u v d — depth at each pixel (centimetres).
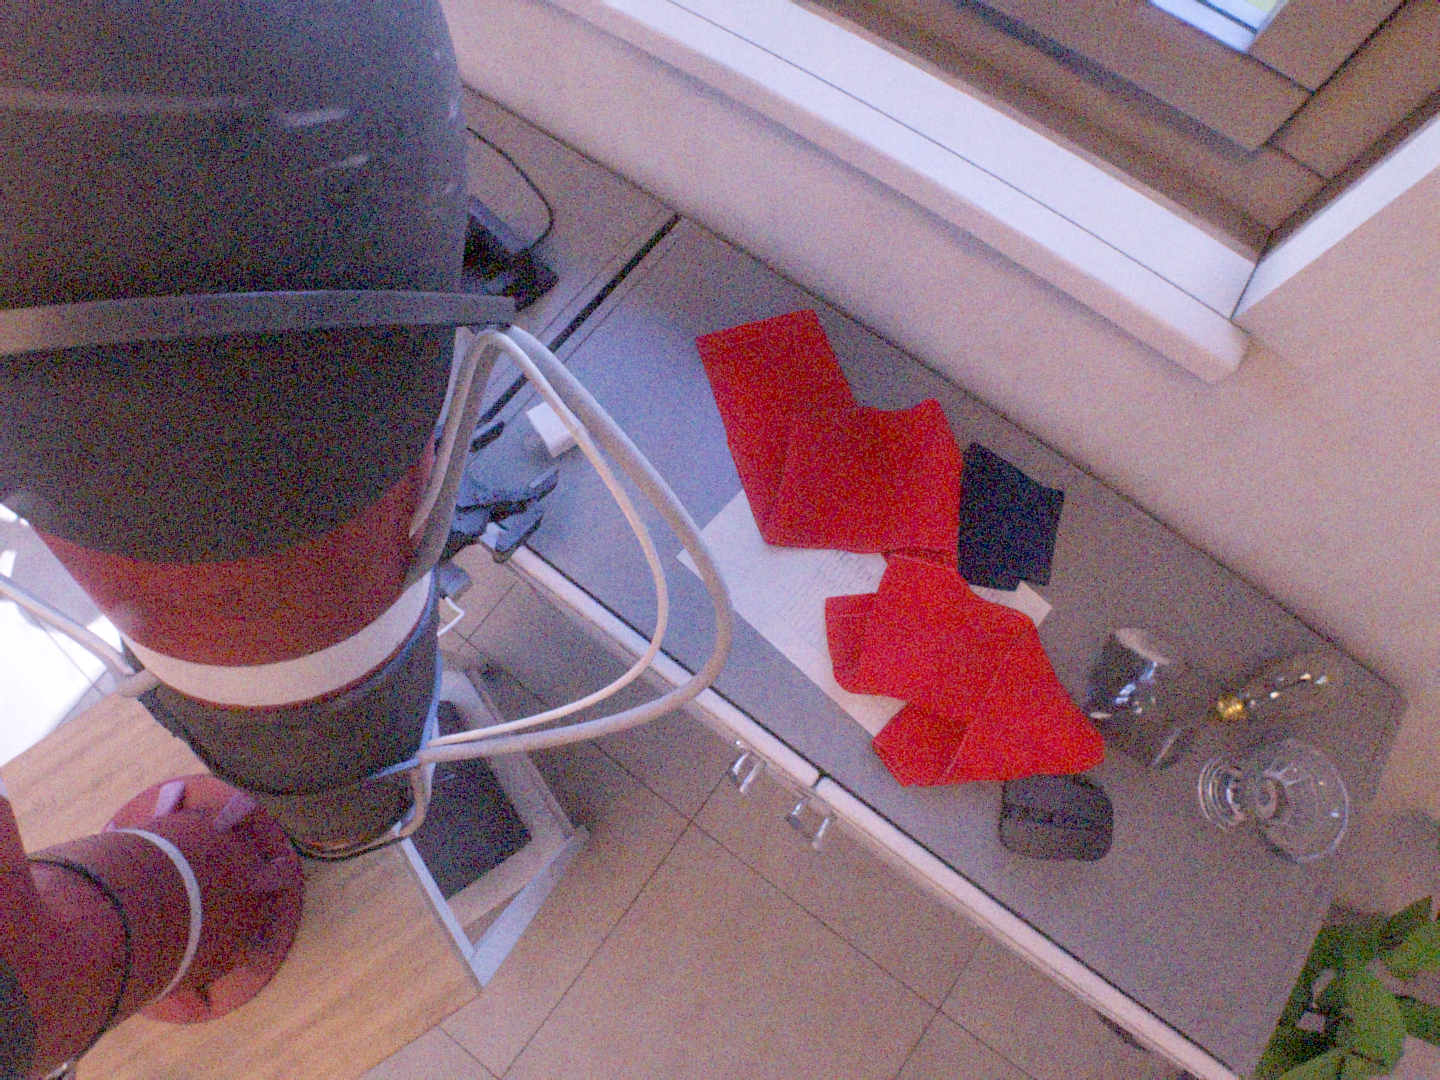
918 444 63.1
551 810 113.8
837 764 55.5
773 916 120.9
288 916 51.4
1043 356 56.5
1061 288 45.6
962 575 59.7
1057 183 45.6
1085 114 47.4
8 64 5.7
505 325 13.5
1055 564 60.7
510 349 13.2
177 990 44.7
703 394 65.3
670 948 119.1
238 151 7.2
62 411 8.1
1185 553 61.2
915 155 46.0
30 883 29.0
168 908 42.1
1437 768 62.8
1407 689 57.4
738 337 67.0
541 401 64.9
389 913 52.6
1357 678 57.8
